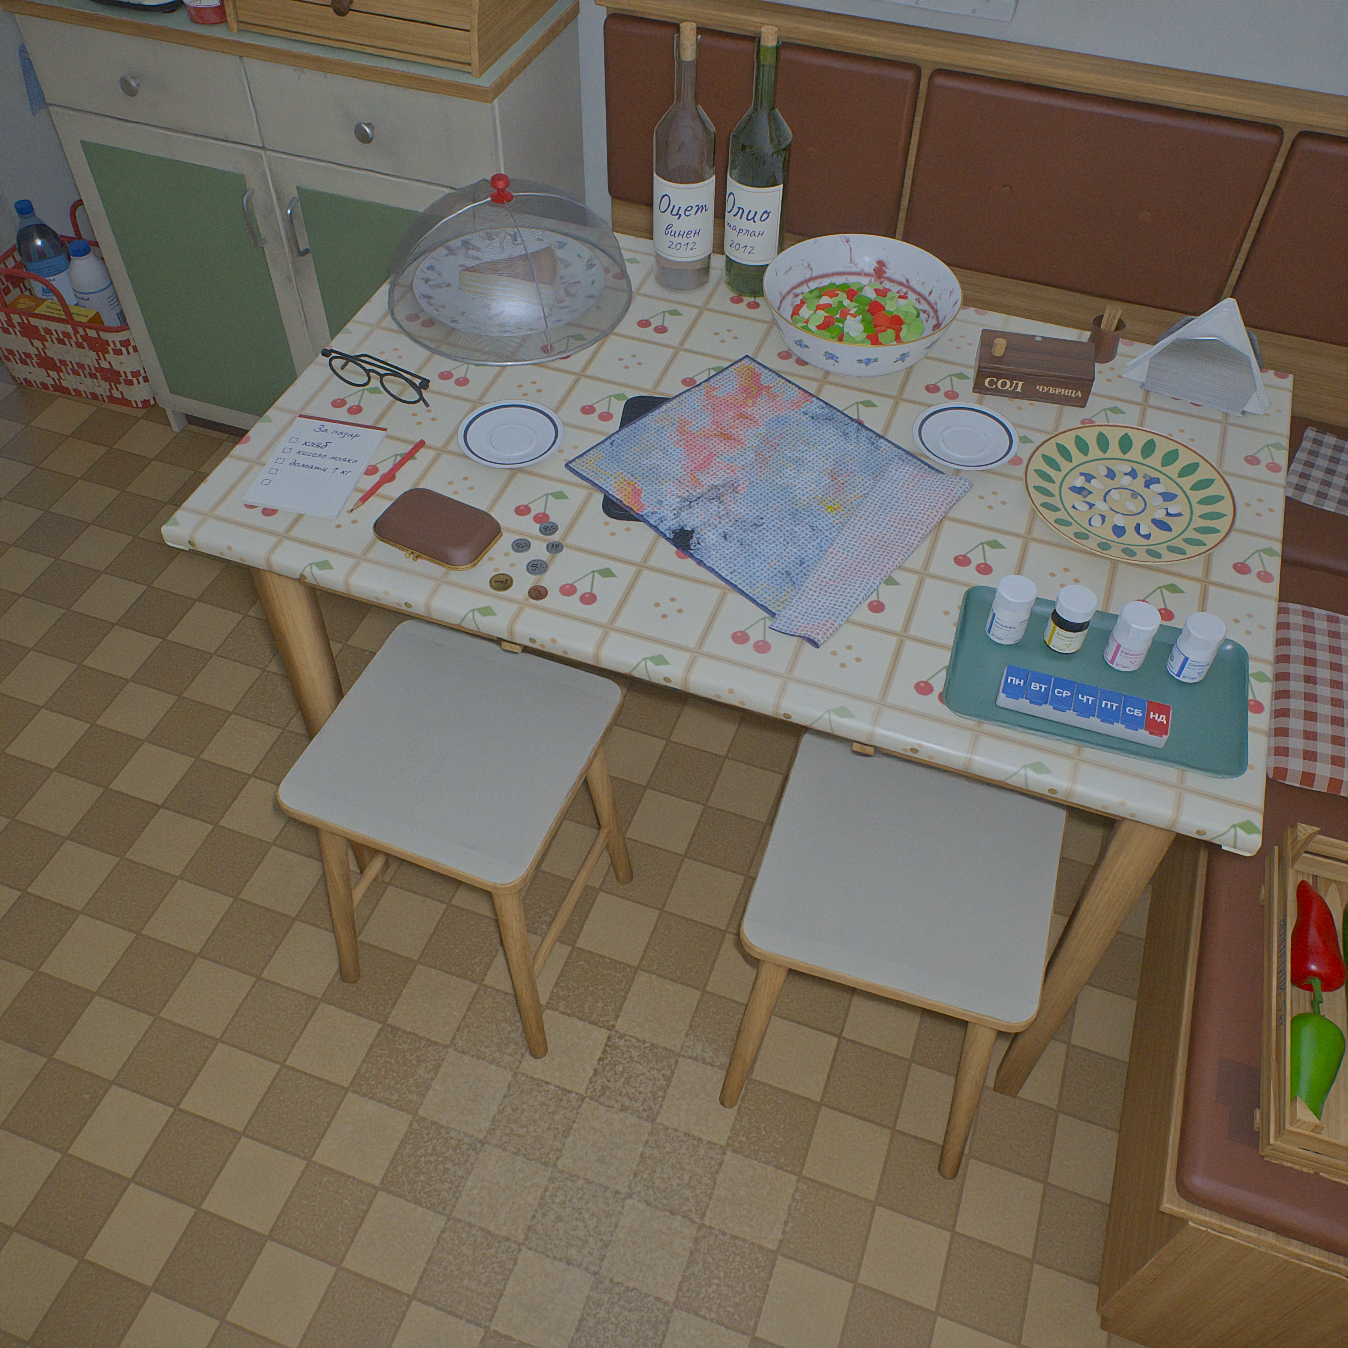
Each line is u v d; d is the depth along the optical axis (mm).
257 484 1337
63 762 2025
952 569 1277
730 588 1255
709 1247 1563
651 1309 1516
